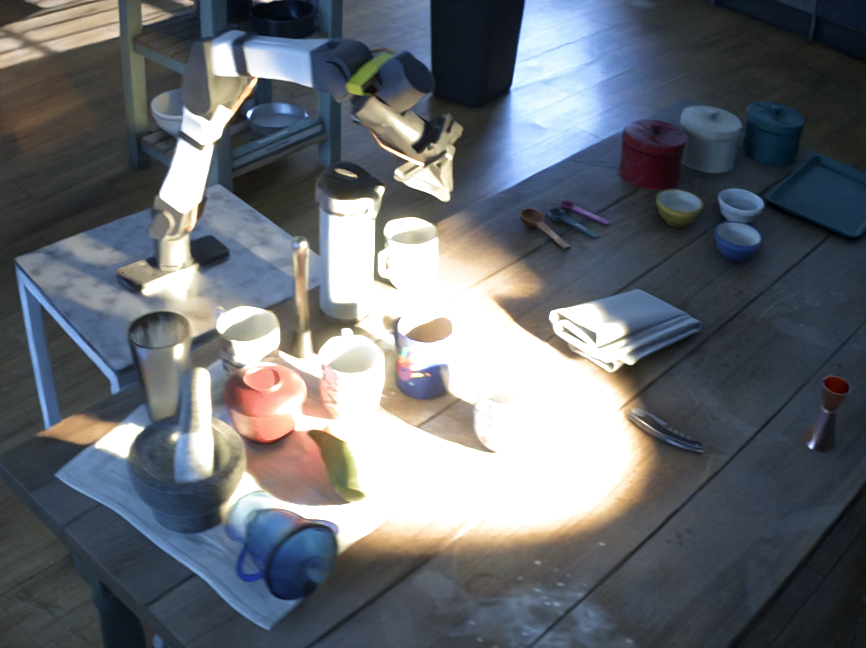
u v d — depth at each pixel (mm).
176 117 3647
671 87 4641
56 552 2423
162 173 3846
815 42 5275
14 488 1494
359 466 1442
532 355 1744
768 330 1824
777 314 1863
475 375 1699
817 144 4287
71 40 4868
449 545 1417
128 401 1617
